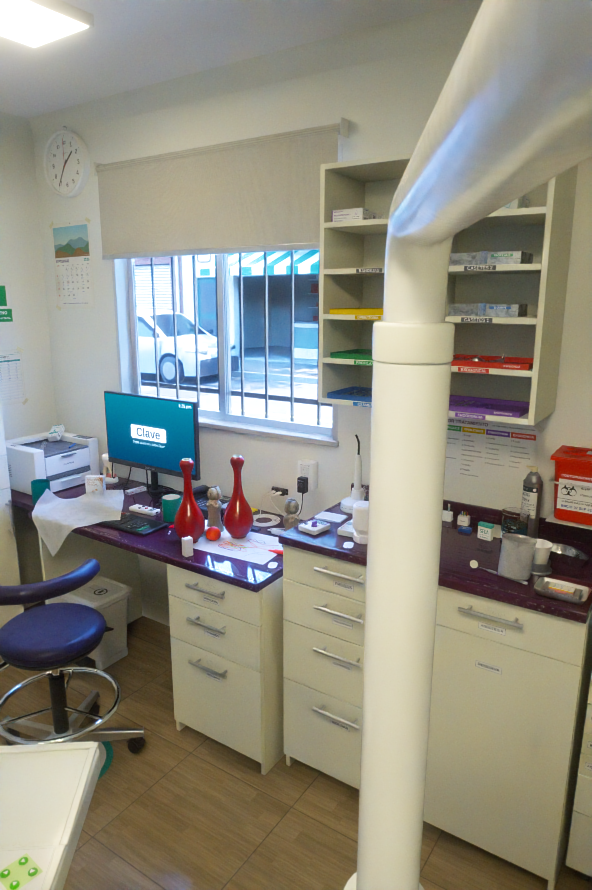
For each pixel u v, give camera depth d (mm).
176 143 2582
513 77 123
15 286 3107
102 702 2580
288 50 2153
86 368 3182
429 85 1969
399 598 497
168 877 1795
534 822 1707
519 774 1705
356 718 1990
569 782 1689
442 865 1833
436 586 509
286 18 1907
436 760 1850
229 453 2742
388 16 1892
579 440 1920
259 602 2019
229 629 2120
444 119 185
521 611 1615
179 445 2536
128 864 1837
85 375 3197
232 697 2176
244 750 2194
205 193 2490
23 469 2859
